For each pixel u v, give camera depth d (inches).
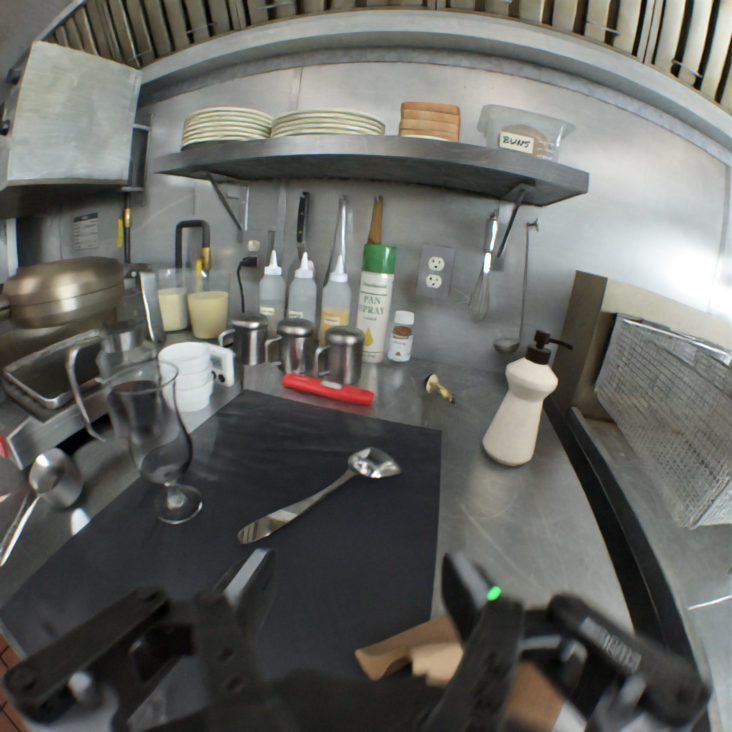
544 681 4.89
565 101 19.43
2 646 12.15
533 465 15.18
